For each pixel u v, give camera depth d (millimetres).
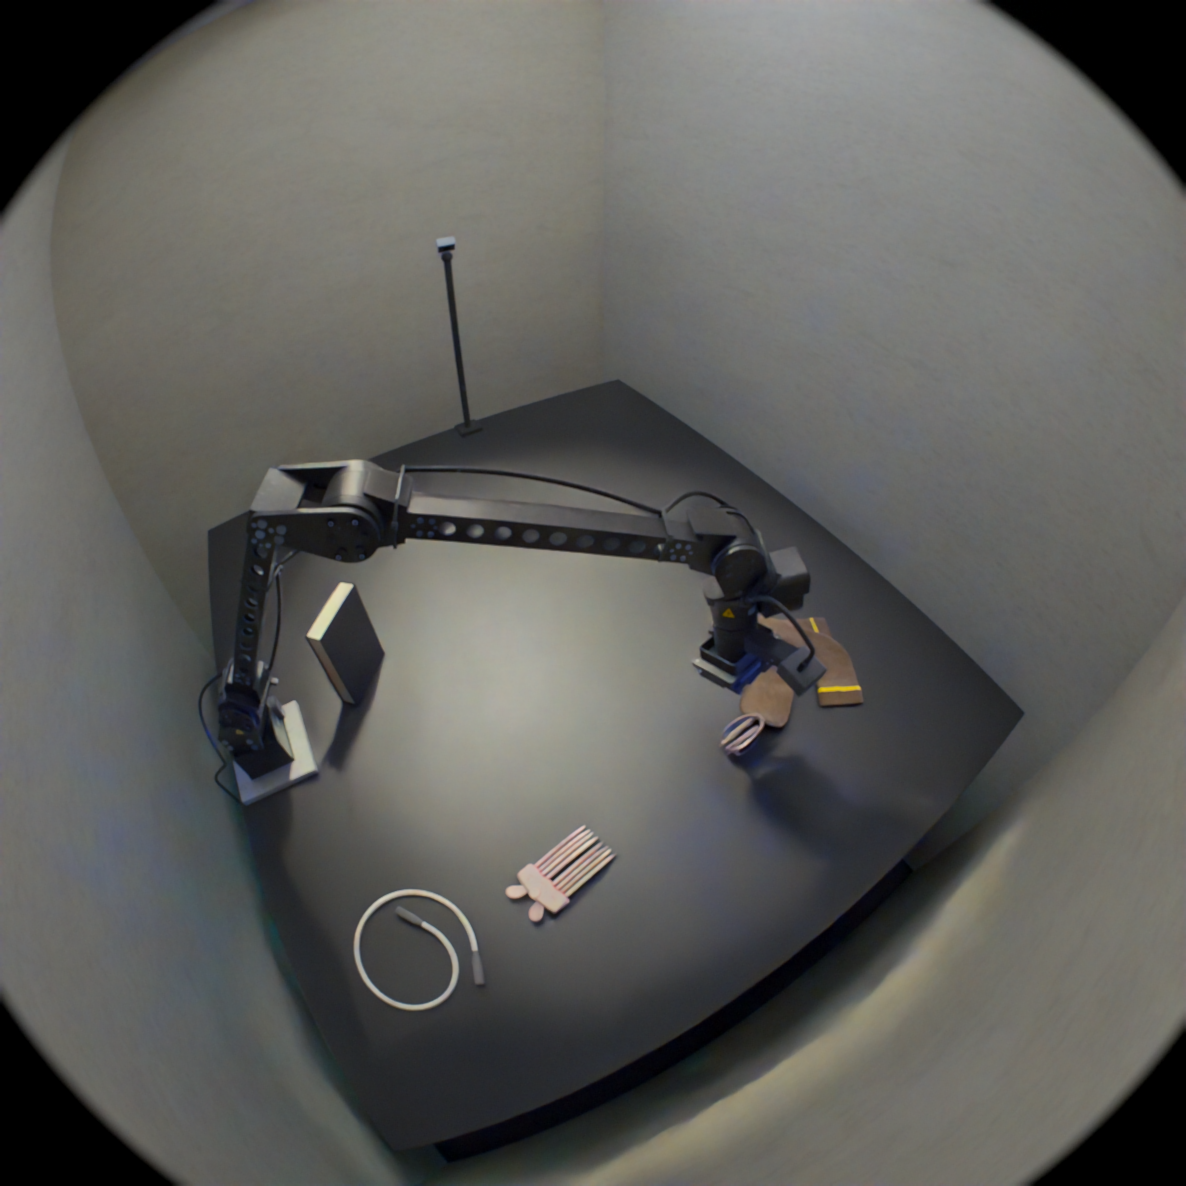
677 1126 533
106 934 429
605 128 1227
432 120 993
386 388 1494
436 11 691
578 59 1008
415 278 1314
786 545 1149
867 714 873
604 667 945
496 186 1234
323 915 645
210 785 1187
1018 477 807
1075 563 752
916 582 1134
